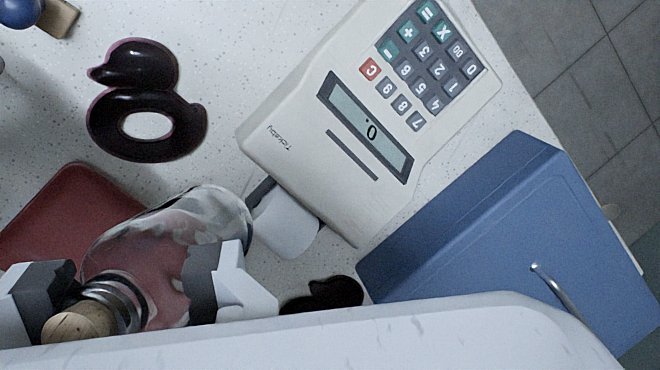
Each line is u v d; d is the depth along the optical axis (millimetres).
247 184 509
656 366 1644
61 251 483
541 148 509
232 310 115
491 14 1485
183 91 460
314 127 444
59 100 438
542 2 1511
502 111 550
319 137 449
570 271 551
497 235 508
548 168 493
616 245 553
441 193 561
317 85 442
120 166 471
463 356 89
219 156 491
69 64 430
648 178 1869
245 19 451
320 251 559
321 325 98
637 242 1968
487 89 511
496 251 516
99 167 467
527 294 548
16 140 442
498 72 532
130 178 478
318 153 455
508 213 500
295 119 437
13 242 467
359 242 501
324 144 453
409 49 473
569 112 1678
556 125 1685
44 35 418
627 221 1923
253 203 464
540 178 495
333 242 559
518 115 557
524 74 1585
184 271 134
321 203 474
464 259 509
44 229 472
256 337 96
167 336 99
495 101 544
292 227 463
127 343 97
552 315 95
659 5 1612
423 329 95
